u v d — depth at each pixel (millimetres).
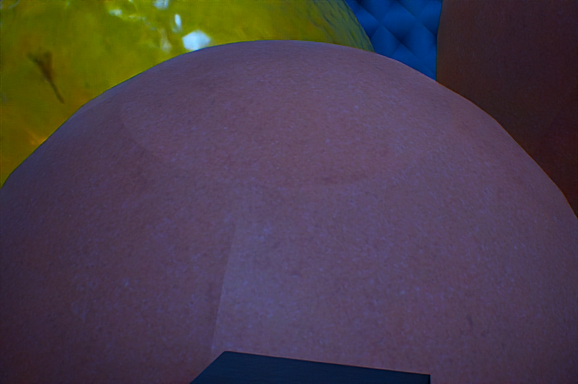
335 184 91
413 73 106
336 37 182
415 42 208
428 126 98
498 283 93
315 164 92
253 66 100
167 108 98
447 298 90
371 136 95
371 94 98
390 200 92
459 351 90
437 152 96
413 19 207
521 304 94
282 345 87
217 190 91
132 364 88
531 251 96
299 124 94
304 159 93
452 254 92
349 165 93
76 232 94
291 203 91
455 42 153
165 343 88
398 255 90
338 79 99
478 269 92
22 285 95
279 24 176
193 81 100
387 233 91
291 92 97
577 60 136
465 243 93
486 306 92
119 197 93
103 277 91
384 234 91
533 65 140
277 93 97
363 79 100
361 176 92
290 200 91
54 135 105
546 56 139
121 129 98
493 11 144
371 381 62
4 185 107
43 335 92
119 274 91
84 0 176
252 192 91
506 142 104
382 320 88
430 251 91
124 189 94
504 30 143
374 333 88
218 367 62
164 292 89
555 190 107
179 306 89
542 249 97
